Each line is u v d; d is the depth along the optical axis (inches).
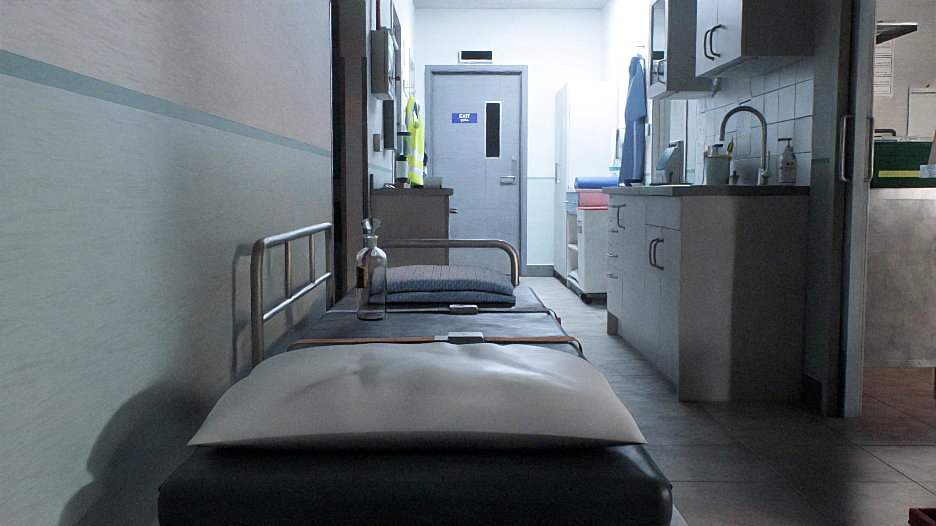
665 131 262.96
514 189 363.65
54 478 35.99
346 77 162.43
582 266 277.76
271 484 36.08
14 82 32.76
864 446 124.26
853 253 136.08
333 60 216.36
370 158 169.91
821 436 129.17
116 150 42.49
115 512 42.41
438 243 111.34
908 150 143.44
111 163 41.87
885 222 143.70
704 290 148.56
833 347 139.39
